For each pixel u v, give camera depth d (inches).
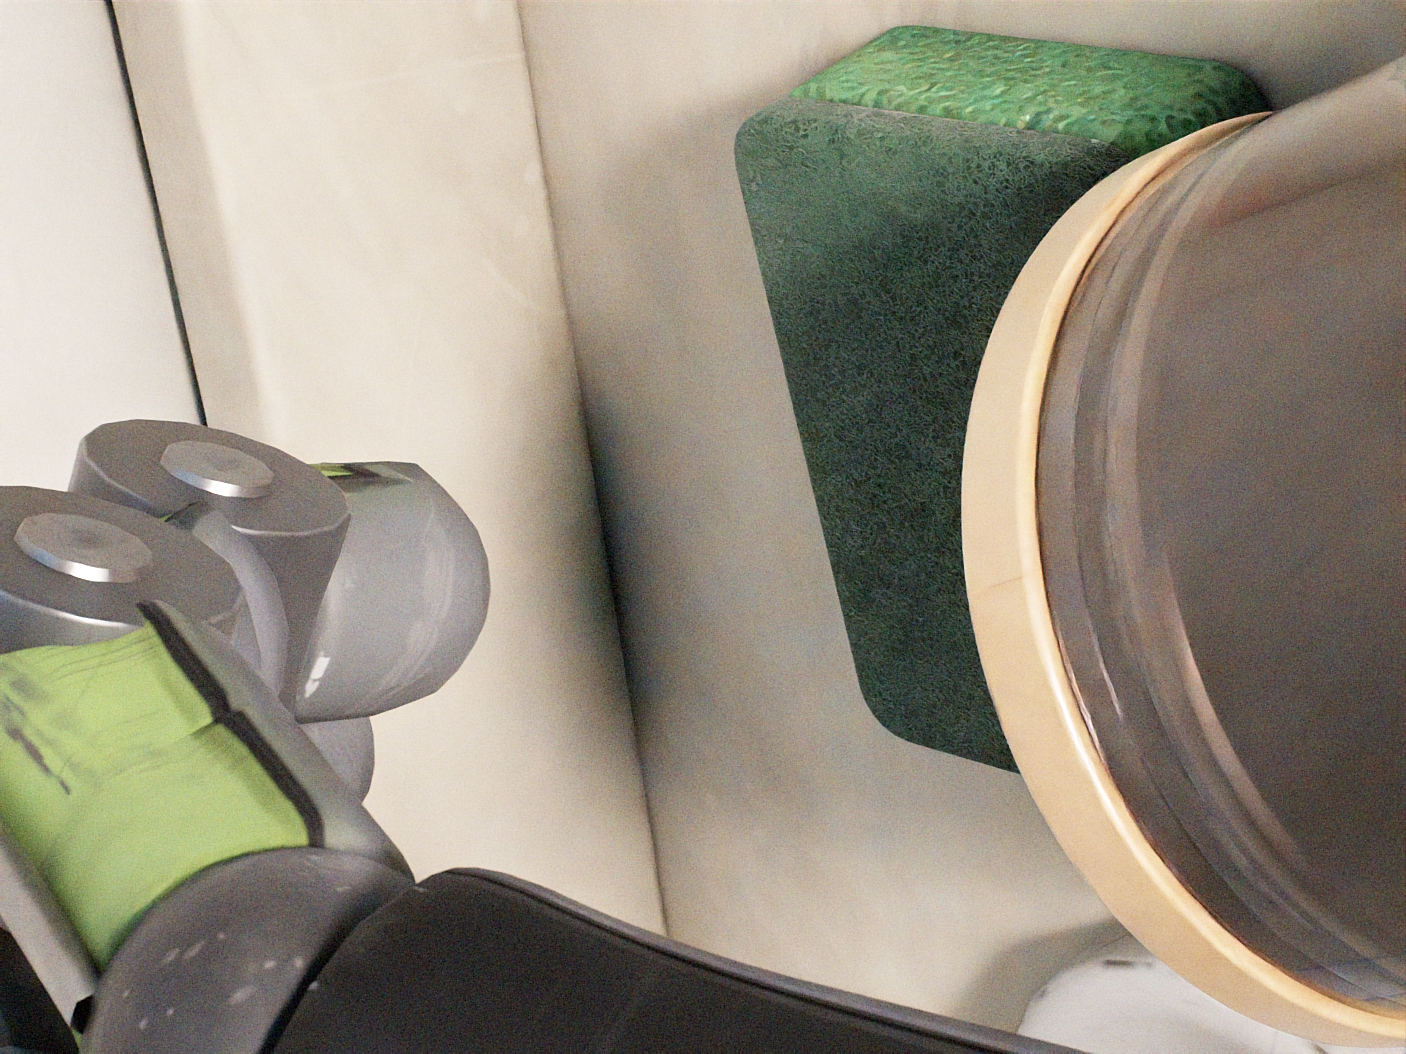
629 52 21.56
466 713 23.48
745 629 23.50
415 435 22.39
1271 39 18.21
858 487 19.96
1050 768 15.37
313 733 8.28
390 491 7.58
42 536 6.64
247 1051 5.51
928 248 18.68
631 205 22.23
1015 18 19.32
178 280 21.46
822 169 18.93
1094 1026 22.02
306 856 5.81
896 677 20.53
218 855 5.85
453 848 23.78
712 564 23.40
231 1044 5.52
